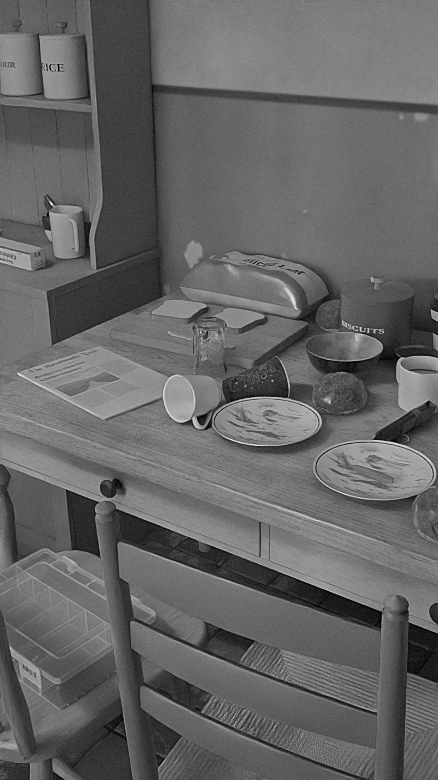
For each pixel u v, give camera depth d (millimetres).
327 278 2169
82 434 1614
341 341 1865
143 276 2402
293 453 1542
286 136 2100
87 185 2473
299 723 1013
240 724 1410
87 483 1695
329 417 1662
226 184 2240
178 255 2403
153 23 2199
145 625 1111
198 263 2179
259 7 2027
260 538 1496
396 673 914
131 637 1130
